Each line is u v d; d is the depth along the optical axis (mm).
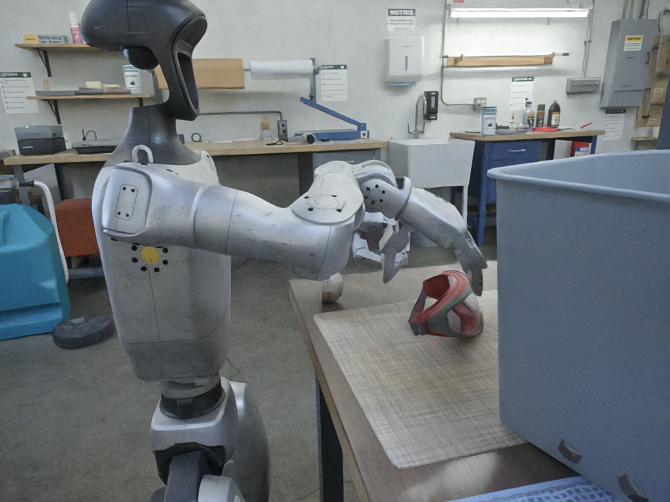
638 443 374
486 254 3780
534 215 395
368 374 599
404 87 4059
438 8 3929
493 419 510
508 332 455
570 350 402
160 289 566
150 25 521
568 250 378
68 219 3196
